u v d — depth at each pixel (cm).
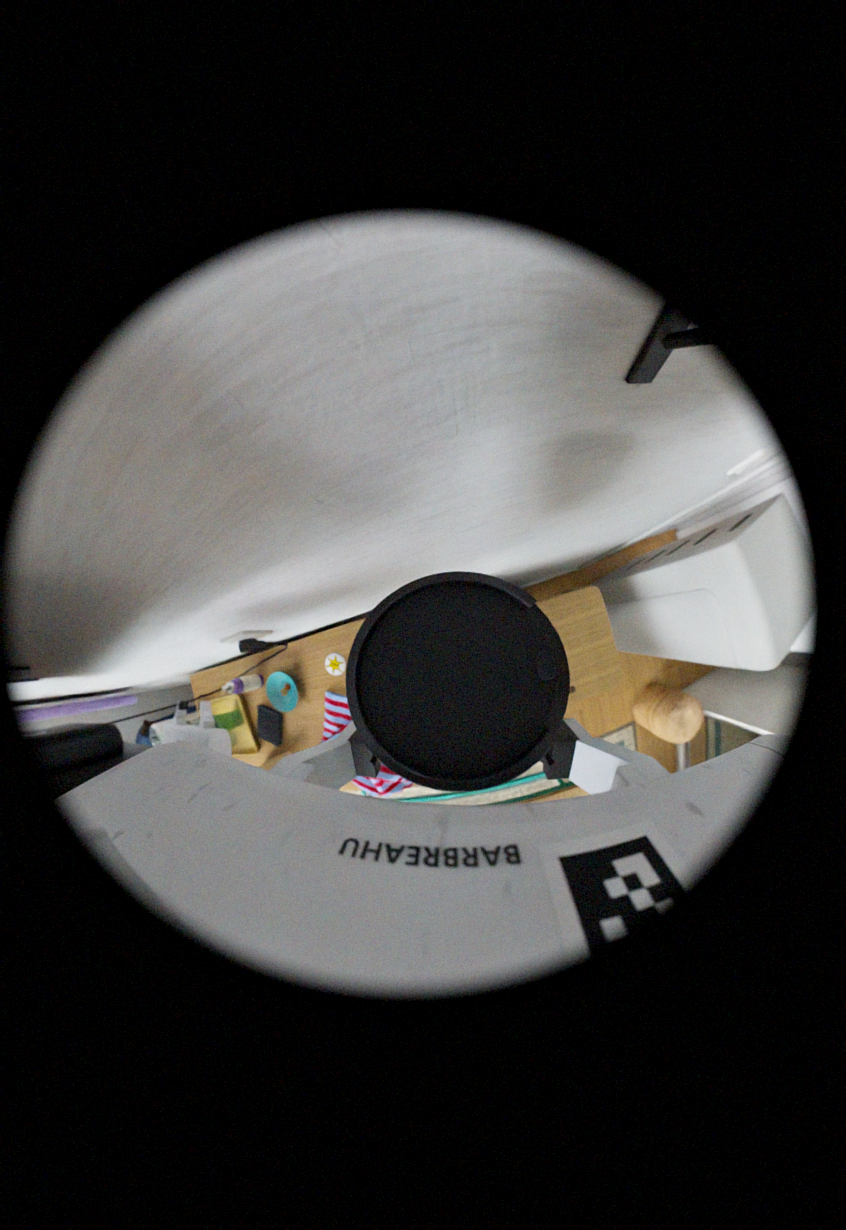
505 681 6.6
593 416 9.1
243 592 20.7
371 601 44.3
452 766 6.0
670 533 97.5
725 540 29.6
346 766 7.2
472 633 7.4
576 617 58.9
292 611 33.8
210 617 23.8
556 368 6.2
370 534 18.2
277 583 21.7
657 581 54.5
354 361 5.3
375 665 7.8
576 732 6.2
